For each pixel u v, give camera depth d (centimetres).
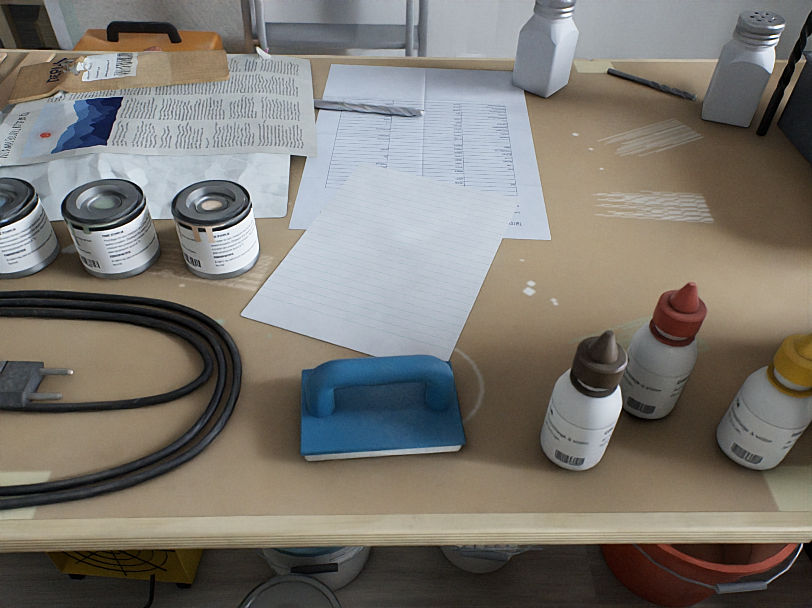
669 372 37.4
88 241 46.5
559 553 118.6
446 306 47.7
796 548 120.6
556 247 52.8
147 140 59.0
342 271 50.1
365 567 115.9
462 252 52.0
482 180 59.2
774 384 34.8
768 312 48.1
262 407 41.1
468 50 184.0
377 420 39.1
